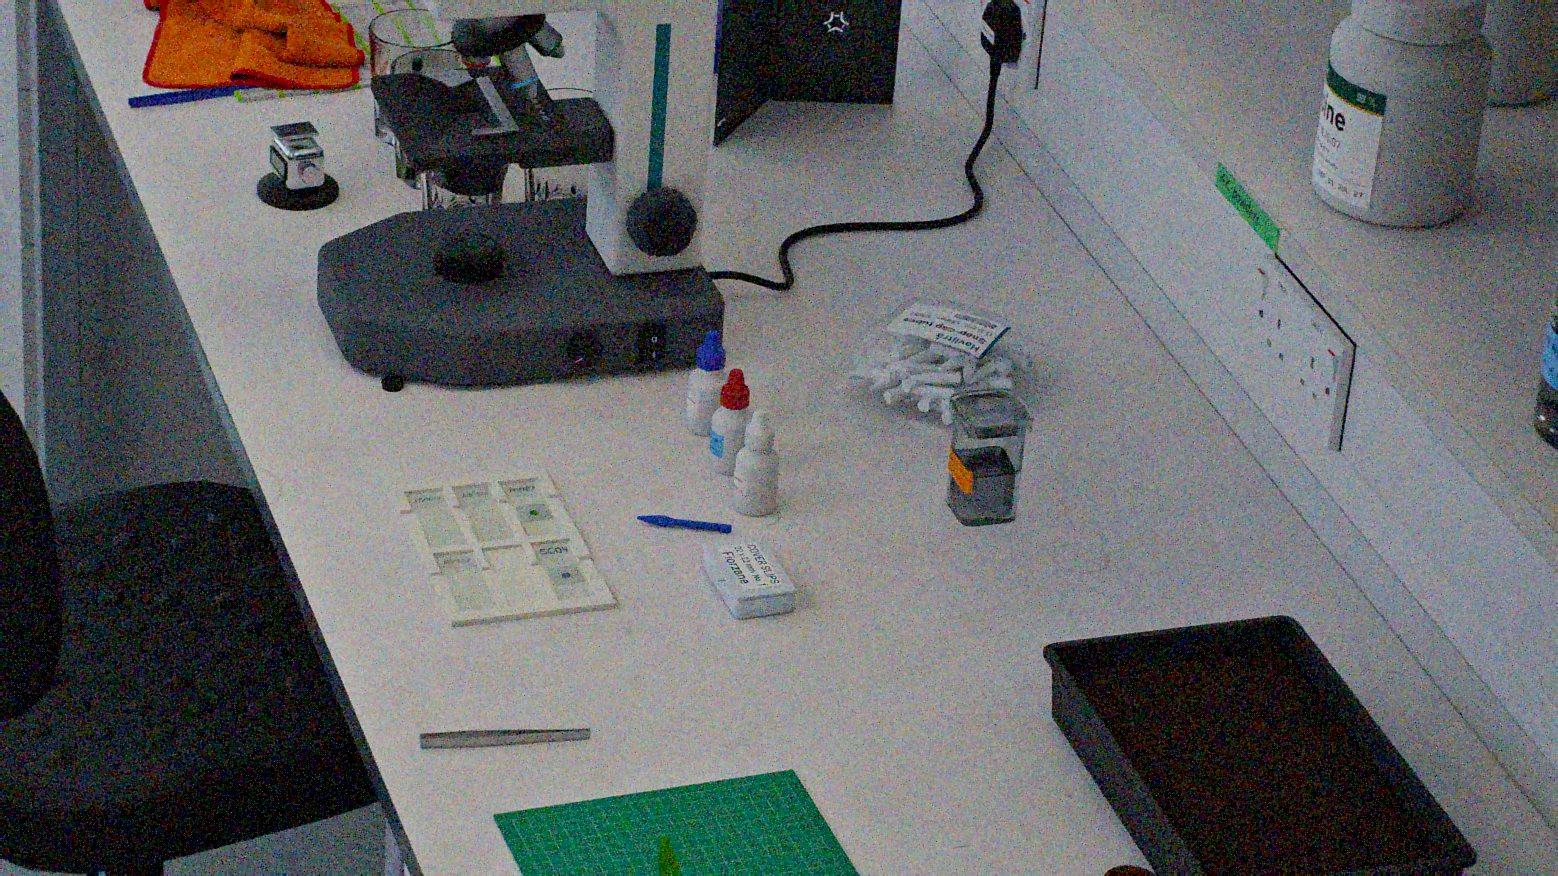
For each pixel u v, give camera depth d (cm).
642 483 318.7
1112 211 350.2
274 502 312.9
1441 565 299.4
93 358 449.9
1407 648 305.8
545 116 328.5
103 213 441.7
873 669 298.7
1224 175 251.3
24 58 430.4
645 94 327.9
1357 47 242.0
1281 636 298.1
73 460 446.1
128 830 328.4
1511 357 232.6
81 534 360.8
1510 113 259.7
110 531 361.5
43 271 433.9
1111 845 282.2
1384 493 307.0
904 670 298.9
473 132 324.5
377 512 312.6
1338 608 309.7
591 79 378.6
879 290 347.7
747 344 338.3
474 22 323.2
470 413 326.0
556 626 300.9
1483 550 293.0
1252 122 256.3
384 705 290.9
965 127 375.1
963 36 379.2
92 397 452.2
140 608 352.6
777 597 303.3
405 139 323.5
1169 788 281.4
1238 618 307.7
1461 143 243.4
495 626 300.4
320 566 305.7
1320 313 313.2
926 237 356.4
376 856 428.1
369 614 300.6
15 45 429.6
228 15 381.1
